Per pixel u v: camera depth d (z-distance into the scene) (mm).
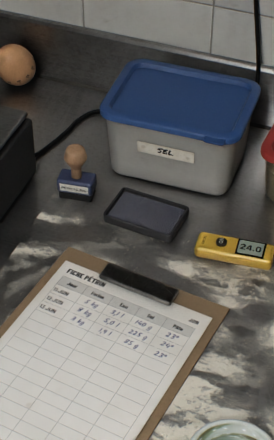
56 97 1482
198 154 1260
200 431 999
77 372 1080
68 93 1490
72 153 1250
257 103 1402
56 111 1455
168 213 1268
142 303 1157
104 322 1135
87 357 1096
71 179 1284
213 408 1049
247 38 1363
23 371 1081
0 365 1087
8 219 1276
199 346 1109
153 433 1025
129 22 1421
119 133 1282
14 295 1174
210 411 1046
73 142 1399
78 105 1467
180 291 1173
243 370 1088
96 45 1444
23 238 1249
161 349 1104
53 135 1411
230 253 1203
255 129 1421
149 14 1399
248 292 1177
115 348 1105
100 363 1089
